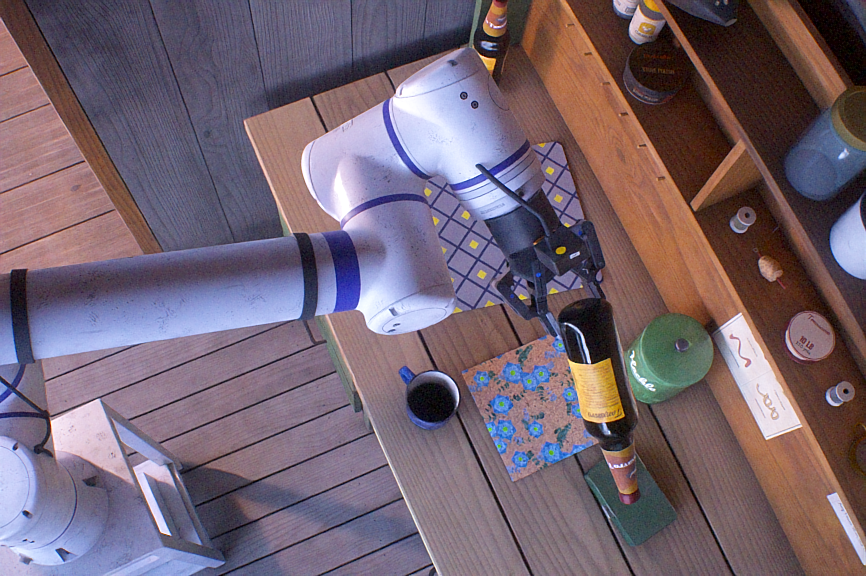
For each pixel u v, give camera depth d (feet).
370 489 7.354
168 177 6.101
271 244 2.945
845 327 3.698
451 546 4.780
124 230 7.945
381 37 5.677
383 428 4.967
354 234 3.055
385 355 5.107
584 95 5.277
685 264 4.897
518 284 5.303
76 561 4.795
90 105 4.986
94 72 4.739
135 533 4.876
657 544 4.861
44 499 4.087
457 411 5.041
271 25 5.071
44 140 8.186
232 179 6.528
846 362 3.706
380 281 3.024
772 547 4.897
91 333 2.681
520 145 3.119
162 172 6.007
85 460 4.965
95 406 5.095
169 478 6.780
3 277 2.630
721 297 4.649
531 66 5.831
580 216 5.482
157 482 6.762
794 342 3.641
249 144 6.183
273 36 5.176
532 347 5.176
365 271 3.003
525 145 3.144
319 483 7.339
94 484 4.931
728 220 3.887
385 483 7.380
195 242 7.200
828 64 3.176
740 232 3.867
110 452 5.014
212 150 6.039
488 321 5.222
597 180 5.585
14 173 8.051
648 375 4.737
